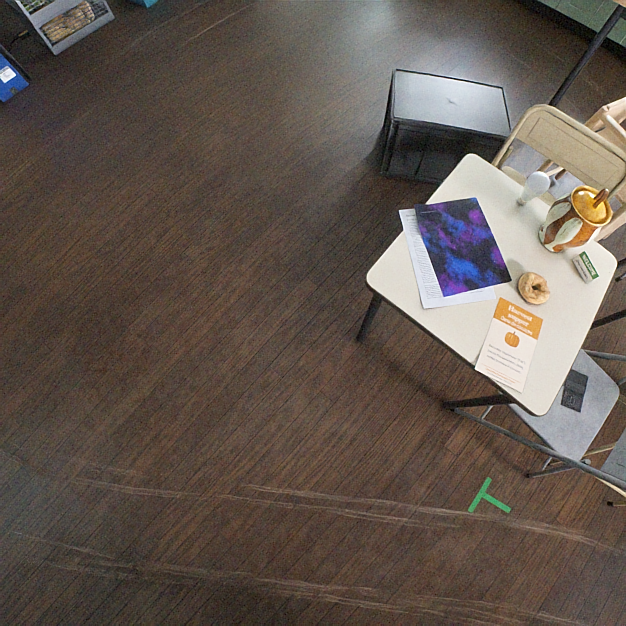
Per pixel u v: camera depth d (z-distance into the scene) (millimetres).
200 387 1511
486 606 1239
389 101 1725
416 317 858
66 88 2108
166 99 2046
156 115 2001
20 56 2230
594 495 1370
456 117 1463
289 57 2167
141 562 1276
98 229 1748
